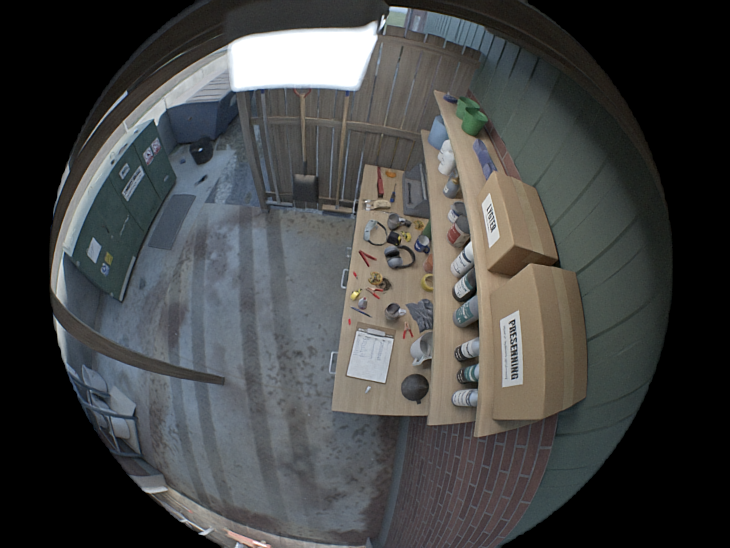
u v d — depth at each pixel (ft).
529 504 0.858
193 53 2.035
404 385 4.136
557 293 1.517
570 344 1.329
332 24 0.288
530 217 2.079
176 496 2.991
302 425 6.035
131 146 5.120
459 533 1.446
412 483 3.976
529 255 1.948
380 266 5.260
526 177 2.626
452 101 4.051
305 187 7.465
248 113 5.264
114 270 5.699
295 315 7.532
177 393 5.646
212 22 0.364
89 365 4.139
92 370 3.934
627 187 0.884
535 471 1.226
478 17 1.001
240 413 5.875
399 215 5.495
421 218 5.983
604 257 1.317
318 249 8.650
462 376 2.769
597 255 1.405
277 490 4.767
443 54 3.550
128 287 6.816
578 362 1.263
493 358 1.908
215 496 3.941
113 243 5.492
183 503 2.885
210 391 5.989
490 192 2.386
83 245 3.523
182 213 8.653
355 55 0.376
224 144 10.900
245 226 8.736
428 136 5.251
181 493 3.297
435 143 4.941
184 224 8.467
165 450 4.315
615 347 0.982
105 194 4.434
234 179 9.761
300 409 6.259
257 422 5.847
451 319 3.297
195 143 9.673
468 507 1.830
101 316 5.819
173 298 7.087
